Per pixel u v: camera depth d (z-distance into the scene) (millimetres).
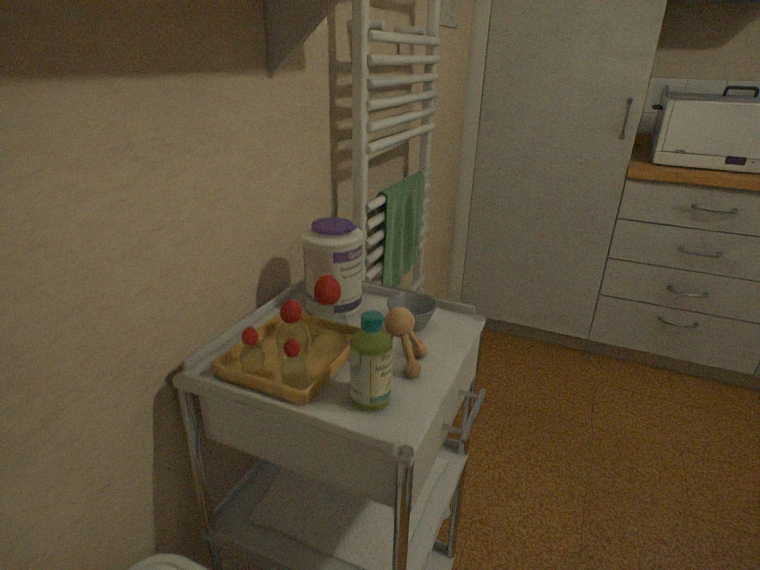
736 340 1988
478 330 908
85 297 633
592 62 1826
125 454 745
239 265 907
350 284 915
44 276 579
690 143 1849
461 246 2318
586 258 2104
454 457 1076
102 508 724
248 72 830
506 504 1530
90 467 691
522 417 1899
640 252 2008
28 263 560
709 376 2147
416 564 849
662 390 2075
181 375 758
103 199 630
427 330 902
